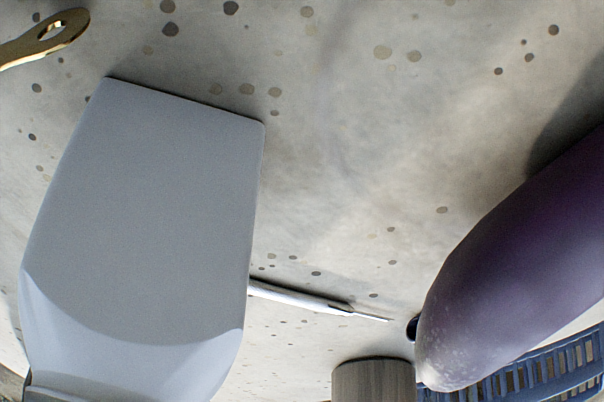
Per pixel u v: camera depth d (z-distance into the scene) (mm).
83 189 88
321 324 217
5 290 215
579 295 105
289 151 130
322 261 174
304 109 118
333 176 138
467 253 126
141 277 83
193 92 114
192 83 112
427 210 149
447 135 123
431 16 96
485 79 108
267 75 110
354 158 132
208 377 84
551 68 103
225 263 92
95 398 70
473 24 96
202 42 103
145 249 86
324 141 127
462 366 126
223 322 84
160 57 106
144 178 95
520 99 112
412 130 123
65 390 69
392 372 243
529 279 109
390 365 245
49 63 105
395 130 123
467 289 122
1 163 135
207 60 107
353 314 199
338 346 239
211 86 113
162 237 89
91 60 105
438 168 134
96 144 95
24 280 73
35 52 81
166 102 110
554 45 97
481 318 118
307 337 230
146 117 105
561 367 2744
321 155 131
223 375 88
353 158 132
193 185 100
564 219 102
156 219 91
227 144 110
